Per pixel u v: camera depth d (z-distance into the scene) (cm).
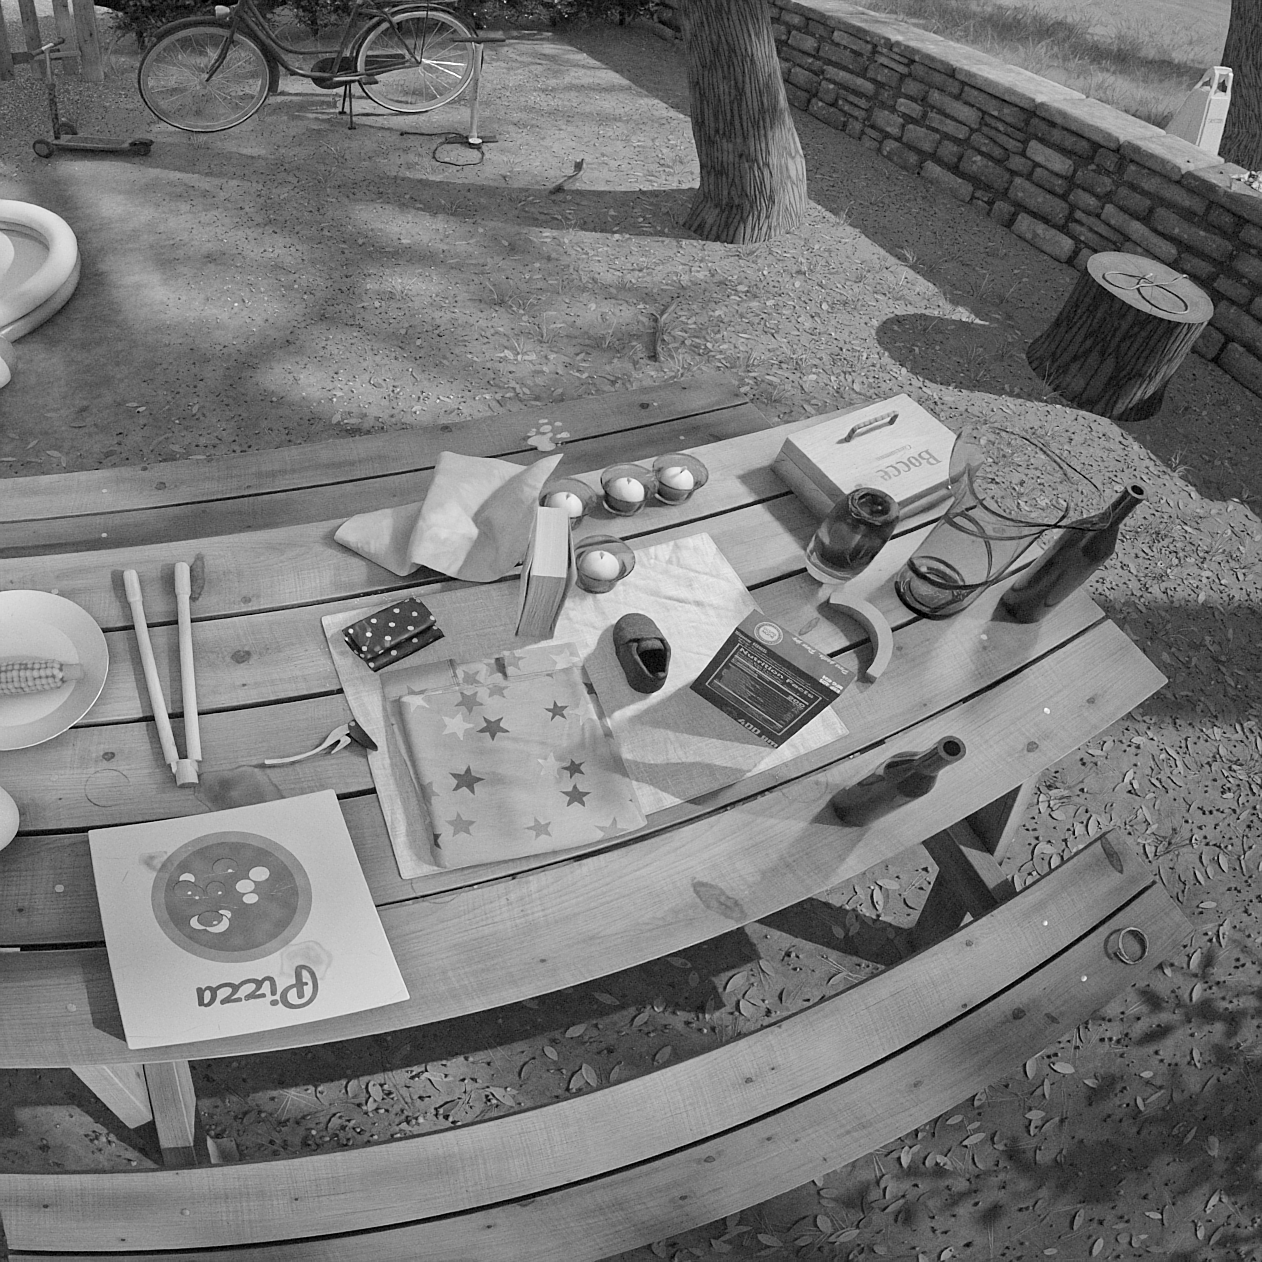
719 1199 34.6
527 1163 42.6
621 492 108.0
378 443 160.5
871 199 352.9
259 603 95.1
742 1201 33.7
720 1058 53.5
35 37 460.4
